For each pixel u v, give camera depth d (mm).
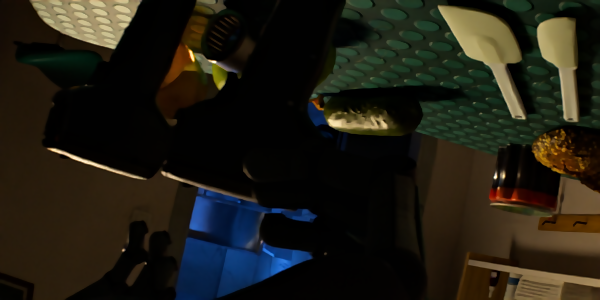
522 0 313
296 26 331
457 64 460
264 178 200
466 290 1910
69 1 509
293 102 330
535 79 441
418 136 2538
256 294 110
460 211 2518
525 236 1983
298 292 111
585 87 421
